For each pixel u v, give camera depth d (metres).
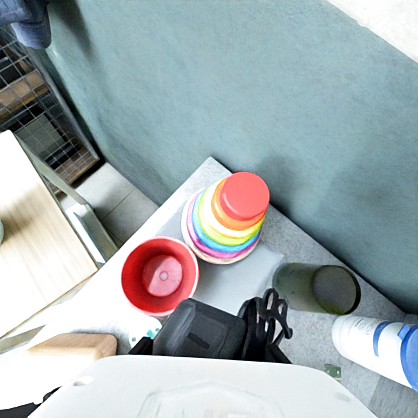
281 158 0.373
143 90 0.497
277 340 0.165
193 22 0.293
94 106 0.785
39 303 0.507
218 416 0.059
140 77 0.467
